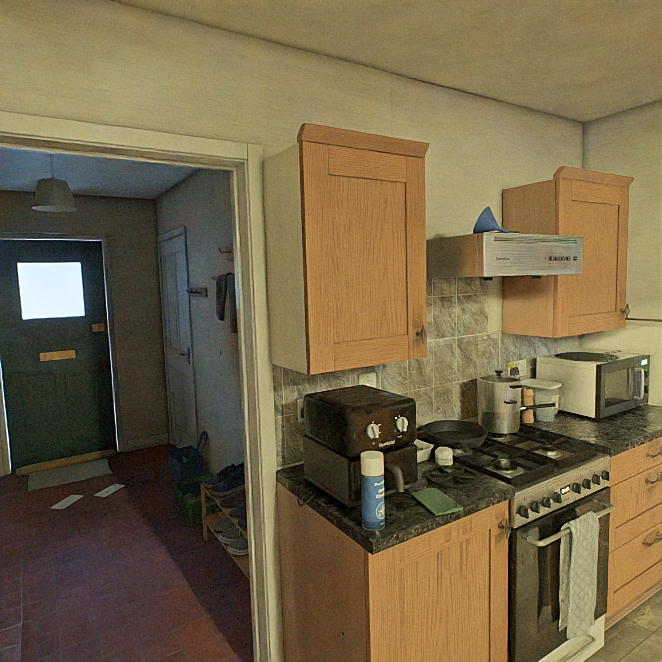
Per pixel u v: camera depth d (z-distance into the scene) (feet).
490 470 5.703
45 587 8.561
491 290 7.859
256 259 5.561
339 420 4.824
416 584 4.698
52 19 4.390
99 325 14.840
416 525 4.513
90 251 14.662
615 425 7.234
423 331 5.596
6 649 7.114
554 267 6.096
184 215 12.811
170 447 15.725
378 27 5.273
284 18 5.035
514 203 7.631
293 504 5.537
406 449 5.074
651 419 7.470
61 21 4.428
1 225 13.302
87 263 14.641
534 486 5.468
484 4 4.889
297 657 5.776
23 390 13.966
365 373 6.557
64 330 14.437
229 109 5.318
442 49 5.830
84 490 12.600
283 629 6.068
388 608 4.492
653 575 7.362
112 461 14.627
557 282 7.125
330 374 6.269
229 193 9.965
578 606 5.692
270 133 5.595
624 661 6.549
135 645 7.115
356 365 5.264
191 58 5.065
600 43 5.801
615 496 6.584
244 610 7.802
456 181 7.270
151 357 15.671
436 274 6.034
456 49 5.841
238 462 10.781
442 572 4.883
